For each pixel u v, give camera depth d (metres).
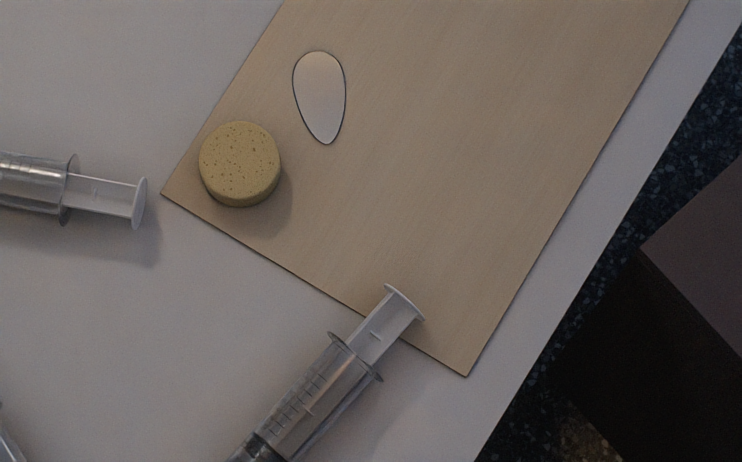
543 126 1.459
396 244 1.438
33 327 1.427
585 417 2.192
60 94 1.469
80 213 1.447
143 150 1.458
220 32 1.480
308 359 1.421
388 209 1.444
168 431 1.409
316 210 1.444
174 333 1.426
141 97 1.468
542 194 1.446
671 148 2.266
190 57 1.476
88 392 1.416
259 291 1.433
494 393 1.416
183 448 1.406
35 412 1.412
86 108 1.466
